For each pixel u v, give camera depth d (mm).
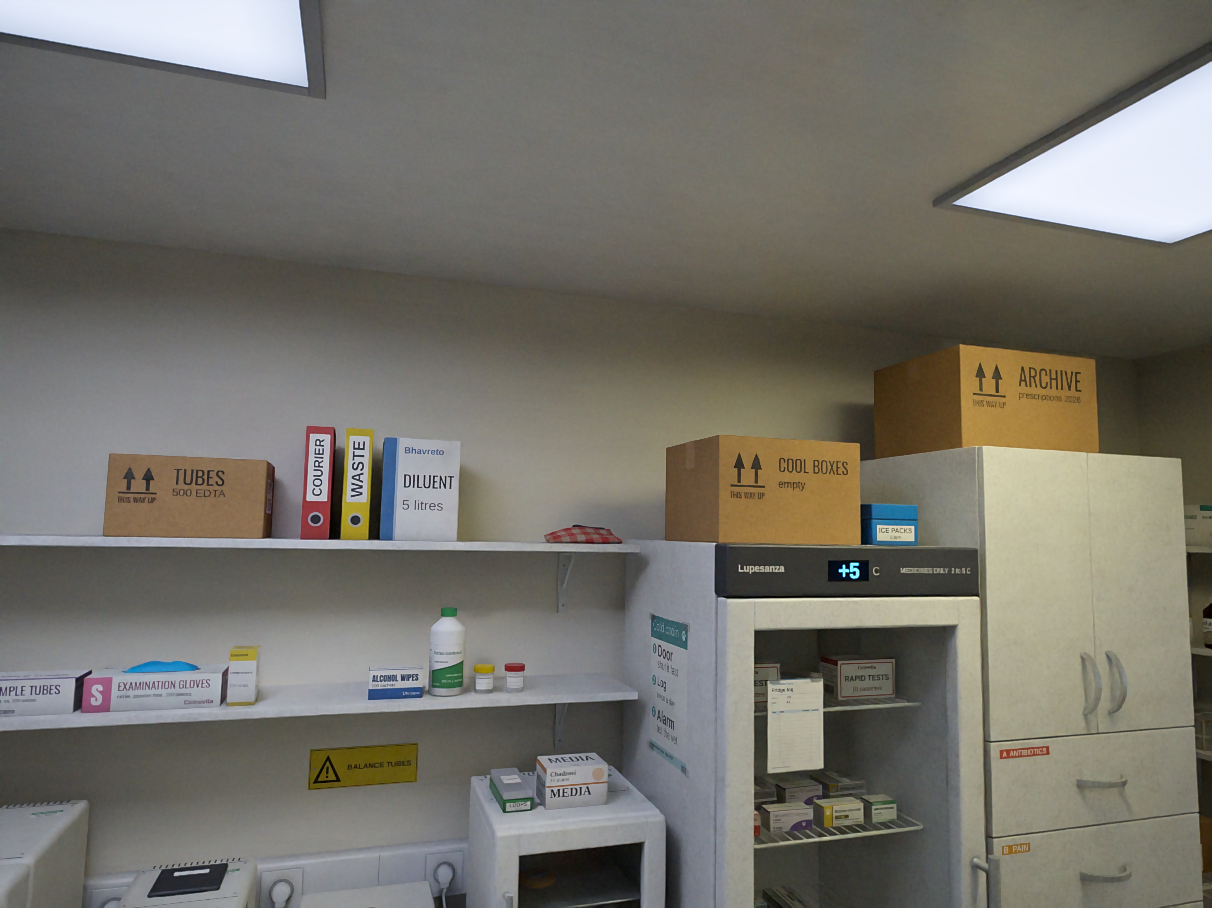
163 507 1512
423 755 1831
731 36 975
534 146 1264
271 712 1522
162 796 1661
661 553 1760
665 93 1105
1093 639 1714
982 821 1574
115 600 1665
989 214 1460
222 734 1706
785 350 2227
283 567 1772
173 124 1217
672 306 2128
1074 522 1725
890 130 1193
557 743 1918
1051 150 1221
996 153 1257
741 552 1458
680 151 1271
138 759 1653
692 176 1359
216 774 1696
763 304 2103
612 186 1404
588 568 1993
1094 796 1678
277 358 1805
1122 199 1391
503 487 1943
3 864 1256
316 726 1765
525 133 1223
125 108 1173
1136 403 2632
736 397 2165
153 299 1735
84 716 1431
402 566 1852
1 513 1615
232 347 1777
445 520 1678
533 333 2000
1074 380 1855
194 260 1768
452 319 1939
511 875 1435
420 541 1638
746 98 1113
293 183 1418
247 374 1782
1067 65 1021
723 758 1422
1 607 1601
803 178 1358
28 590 1618
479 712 1879
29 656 1609
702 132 1210
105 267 1711
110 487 1486
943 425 1803
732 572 1449
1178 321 2188
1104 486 1761
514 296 1993
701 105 1134
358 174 1376
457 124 1200
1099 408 2579
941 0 903
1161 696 1761
